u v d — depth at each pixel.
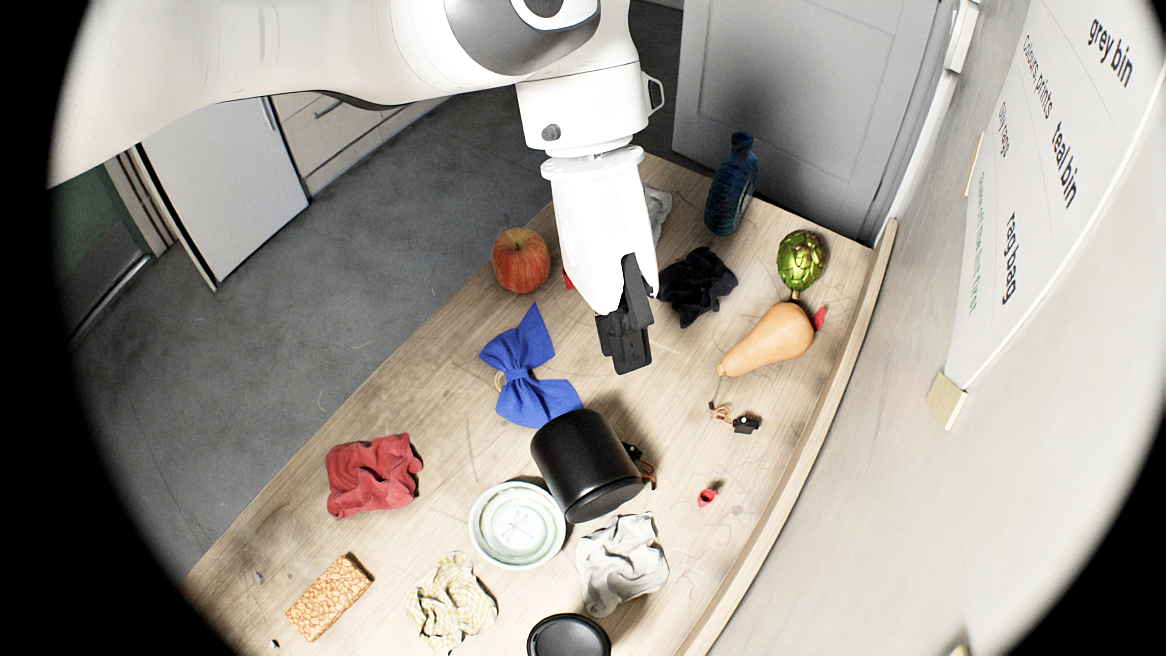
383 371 0.582
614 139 0.341
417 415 0.545
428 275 1.796
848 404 0.445
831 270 0.711
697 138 2.182
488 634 0.372
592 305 0.381
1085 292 0.099
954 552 0.104
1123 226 0.085
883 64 1.481
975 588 0.080
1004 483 0.100
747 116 1.969
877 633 0.112
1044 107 0.173
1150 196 0.072
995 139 0.257
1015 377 0.127
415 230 1.952
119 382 1.274
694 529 0.463
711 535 0.458
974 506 0.110
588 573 0.421
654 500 0.487
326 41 0.268
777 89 1.812
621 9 0.327
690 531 0.462
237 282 1.716
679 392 0.580
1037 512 0.075
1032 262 0.145
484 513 0.457
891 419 0.265
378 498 0.461
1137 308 0.068
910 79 1.430
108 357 1.338
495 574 0.421
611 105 0.332
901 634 0.098
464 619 0.379
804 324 0.570
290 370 1.471
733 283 0.676
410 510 0.462
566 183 0.363
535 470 0.508
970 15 0.454
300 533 0.417
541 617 0.391
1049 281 0.124
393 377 0.577
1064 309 0.109
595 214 0.347
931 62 1.388
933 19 1.274
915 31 1.330
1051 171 0.149
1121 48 0.094
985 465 0.118
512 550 0.434
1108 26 0.105
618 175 0.348
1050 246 0.132
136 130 0.119
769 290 0.686
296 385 1.434
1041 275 0.133
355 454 0.496
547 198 2.090
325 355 1.529
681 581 0.423
